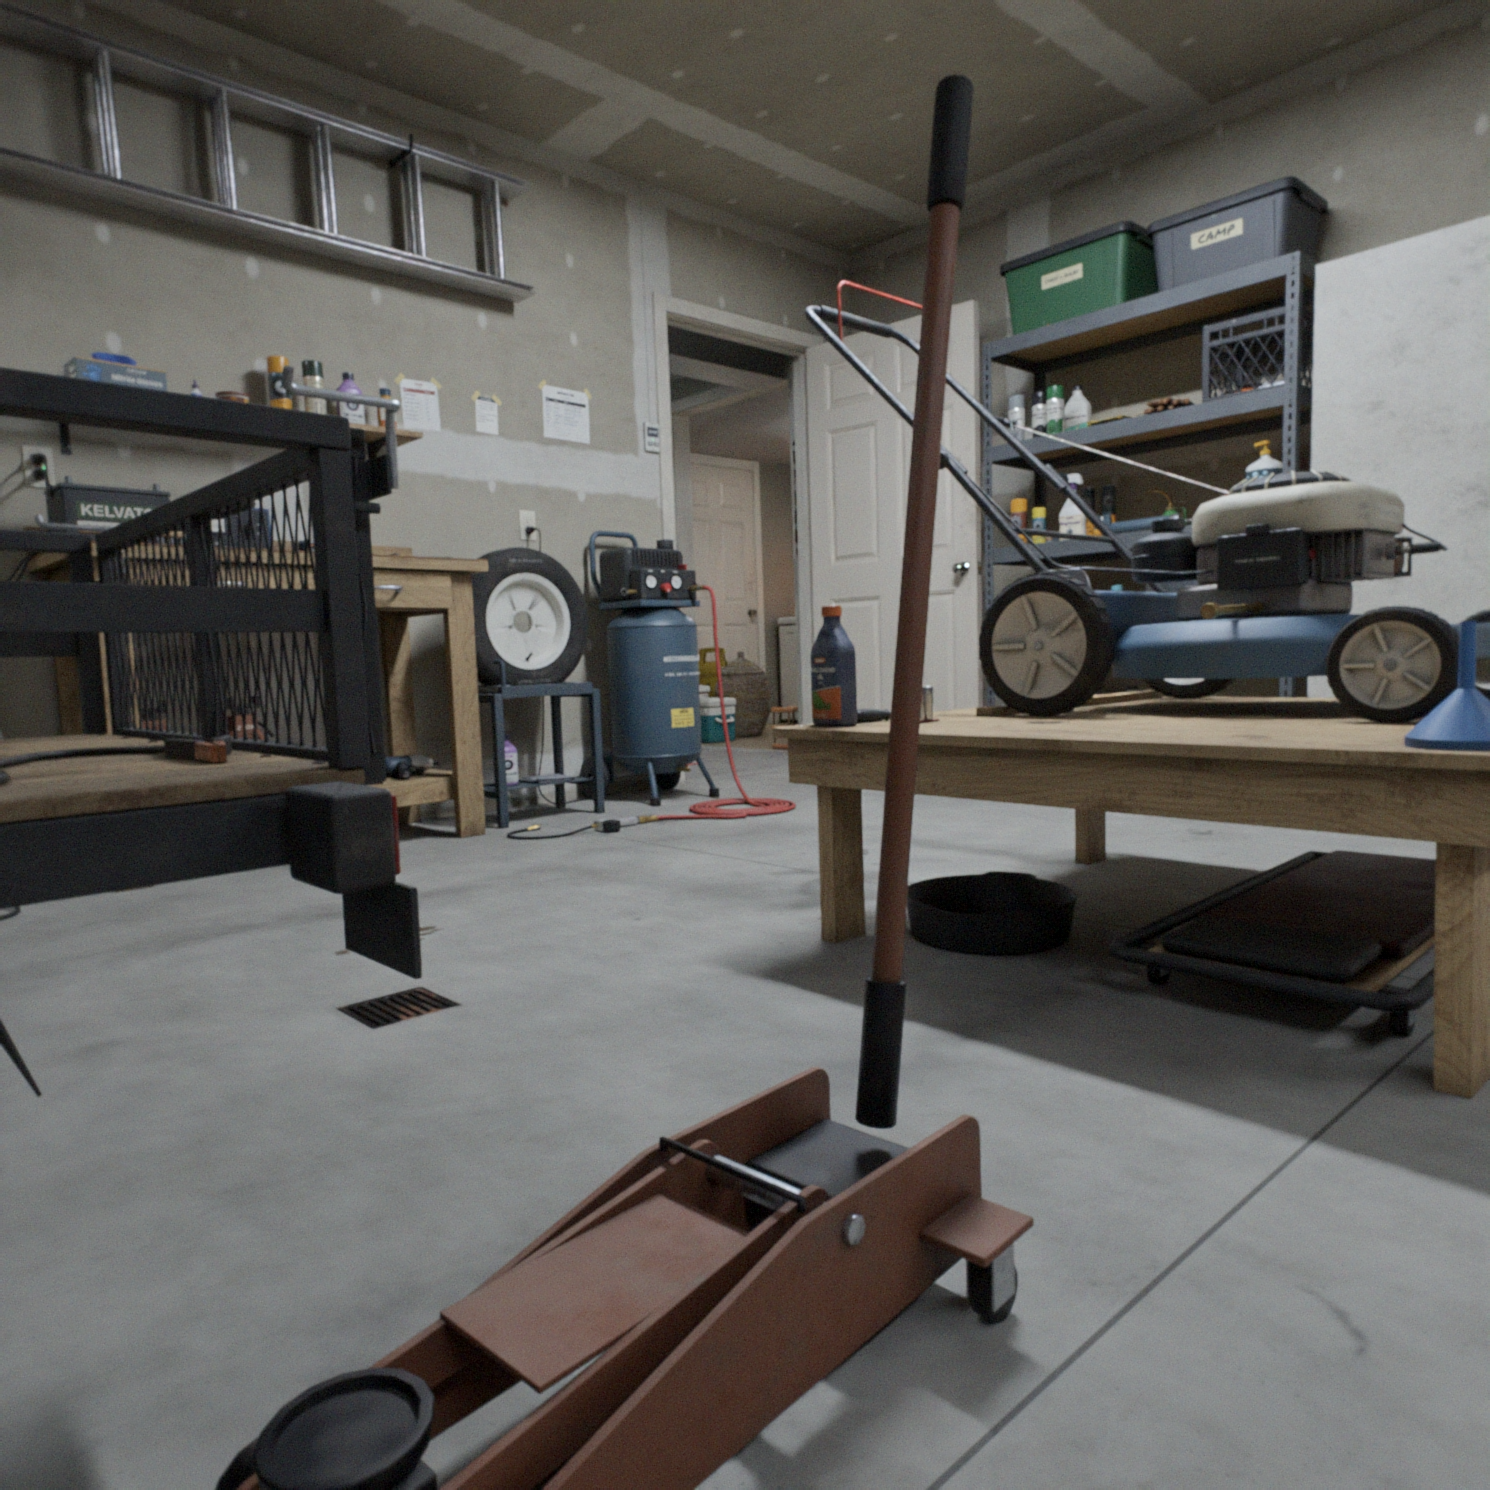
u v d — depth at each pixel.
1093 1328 0.864
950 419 4.625
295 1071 1.473
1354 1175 1.098
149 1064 1.524
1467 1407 0.773
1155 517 3.932
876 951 0.966
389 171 3.685
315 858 0.896
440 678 3.876
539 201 4.091
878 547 4.924
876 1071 0.951
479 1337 0.674
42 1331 0.918
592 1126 1.262
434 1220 1.064
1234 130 3.943
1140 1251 0.970
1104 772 1.533
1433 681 1.577
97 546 1.742
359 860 0.883
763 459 8.386
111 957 2.113
